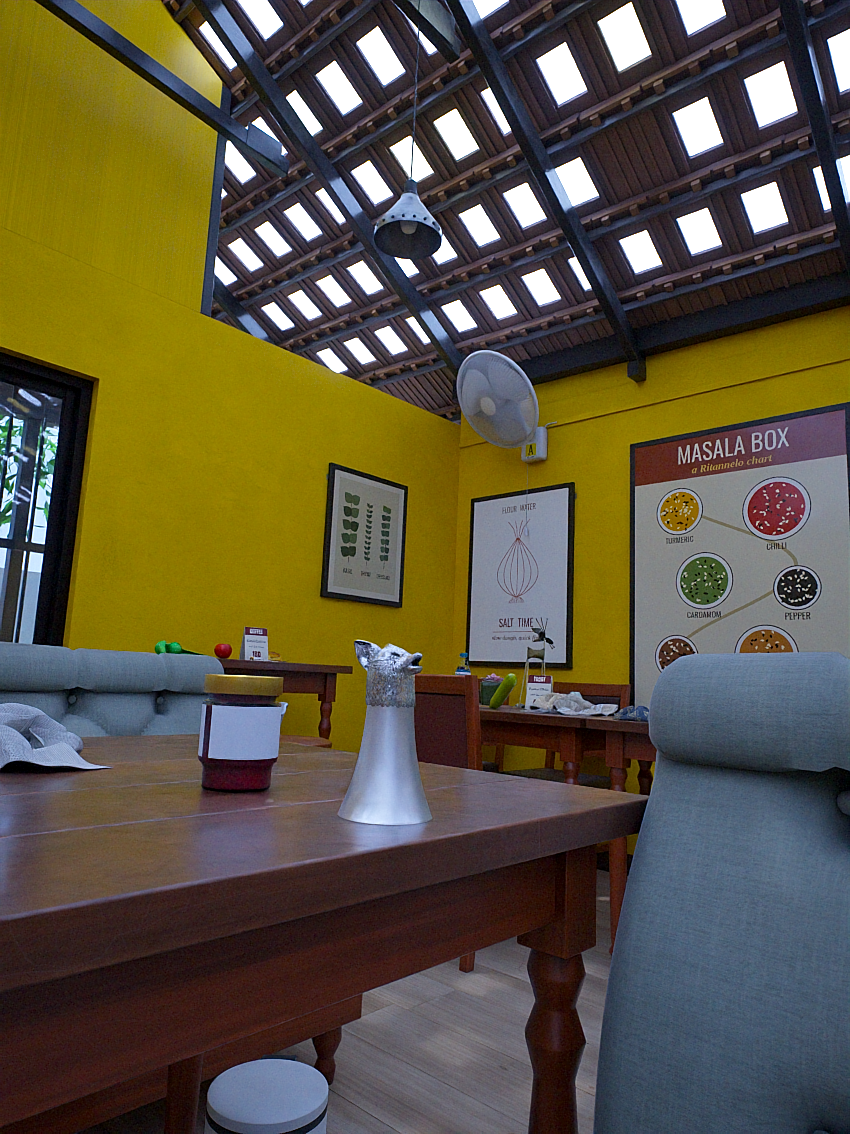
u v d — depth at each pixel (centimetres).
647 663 352.7
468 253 378.3
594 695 359.9
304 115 351.4
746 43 259.8
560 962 72.2
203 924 38.9
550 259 359.9
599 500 385.3
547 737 254.3
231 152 384.3
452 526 446.3
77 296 289.6
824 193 291.8
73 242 290.0
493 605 419.6
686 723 71.3
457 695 239.1
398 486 411.0
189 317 325.2
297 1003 49.6
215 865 42.1
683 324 357.4
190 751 99.7
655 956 63.5
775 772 67.5
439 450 442.5
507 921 66.6
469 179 342.6
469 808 65.0
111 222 302.0
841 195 274.6
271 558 348.1
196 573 318.9
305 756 100.0
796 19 237.8
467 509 445.7
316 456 372.5
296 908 43.2
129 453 300.7
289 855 45.3
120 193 305.7
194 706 206.9
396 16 297.8
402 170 353.6
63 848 44.4
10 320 270.9
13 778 70.0
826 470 311.3
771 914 60.0
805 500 315.2
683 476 353.8
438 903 60.2
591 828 67.4
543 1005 72.6
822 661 67.0
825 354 320.1
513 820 60.2
